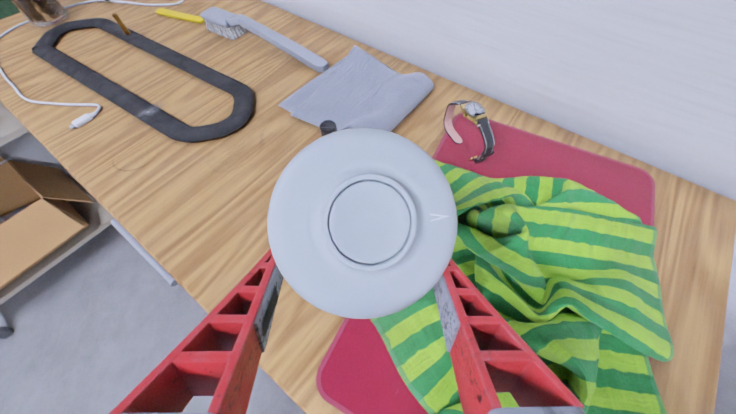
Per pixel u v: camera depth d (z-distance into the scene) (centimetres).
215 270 30.9
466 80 46.5
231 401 7.3
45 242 102.9
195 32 55.5
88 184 37.0
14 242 97.9
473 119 33.3
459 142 39.3
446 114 39.0
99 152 39.8
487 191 30.9
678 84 31.4
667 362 26.1
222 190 36.3
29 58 51.5
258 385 102.0
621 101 35.7
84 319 114.0
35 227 100.6
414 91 42.5
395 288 9.9
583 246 31.0
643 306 26.8
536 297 27.8
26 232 99.4
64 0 62.6
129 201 35.6
